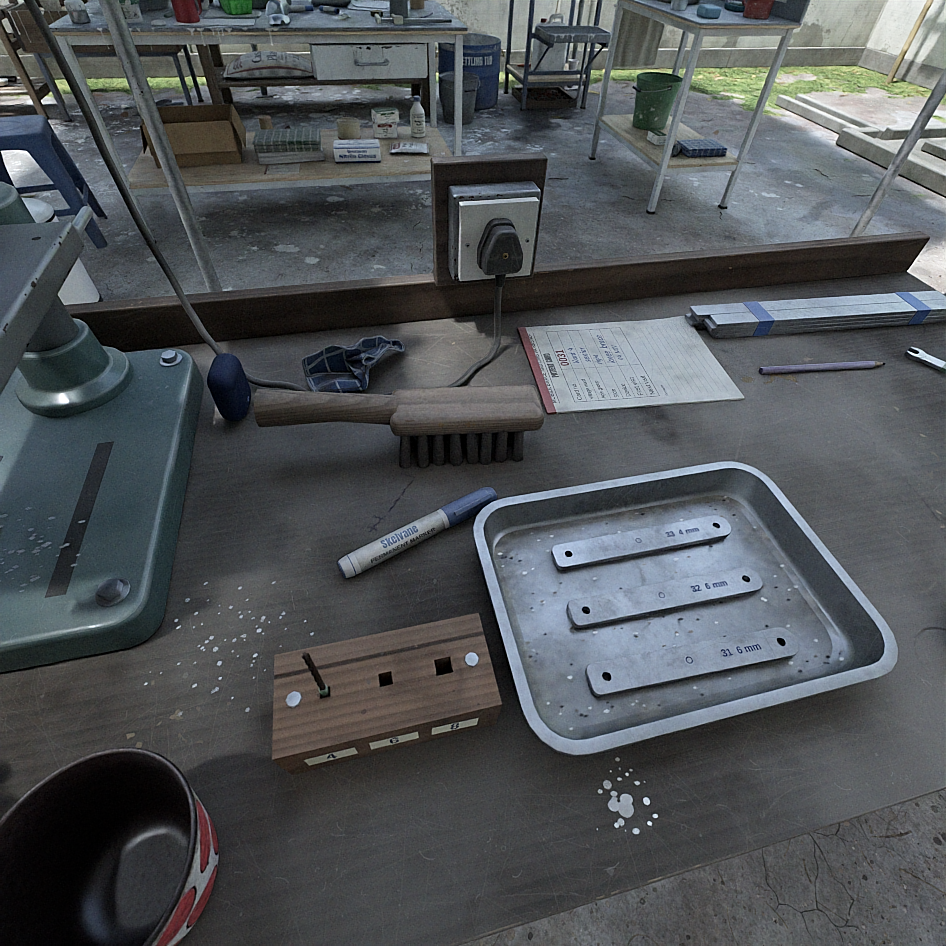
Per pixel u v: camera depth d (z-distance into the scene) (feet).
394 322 1.998
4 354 0.805
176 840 0.893
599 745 0.943
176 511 1.328
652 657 1.126
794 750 1.038
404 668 0.993
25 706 1.047
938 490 1.516
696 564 1.313
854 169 11.105
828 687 1.026
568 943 2.769
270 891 0.868
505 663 1.136
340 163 8.004
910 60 16.669
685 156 8.934
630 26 9.707
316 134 8.043
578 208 9.258
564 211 9.152
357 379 1.743
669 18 7.916
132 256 7.596
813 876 2.992
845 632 1.184
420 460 1.491
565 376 1.805
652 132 9.351
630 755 1.022
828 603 1.223
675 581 1.253
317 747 0.897
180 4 6.139
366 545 1.271
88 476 1.308
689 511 1.417
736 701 1.003
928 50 16.147
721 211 9.368
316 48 6.583
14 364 0.825
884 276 2.389
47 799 0.777
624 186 10.032
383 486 1.460
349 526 1.366
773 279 2.276
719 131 12.627
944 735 1.065
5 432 1.402
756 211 9.418
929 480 1.541
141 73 4.275
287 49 14.521
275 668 0.985
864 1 16.971
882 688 1.126
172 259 7.573
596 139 10.684
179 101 12.885
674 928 2.822
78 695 1.065
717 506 1.441
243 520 1.368
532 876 0.892
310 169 7.806
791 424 1.688
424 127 8.905
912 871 3.022
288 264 7.580
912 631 1.217
